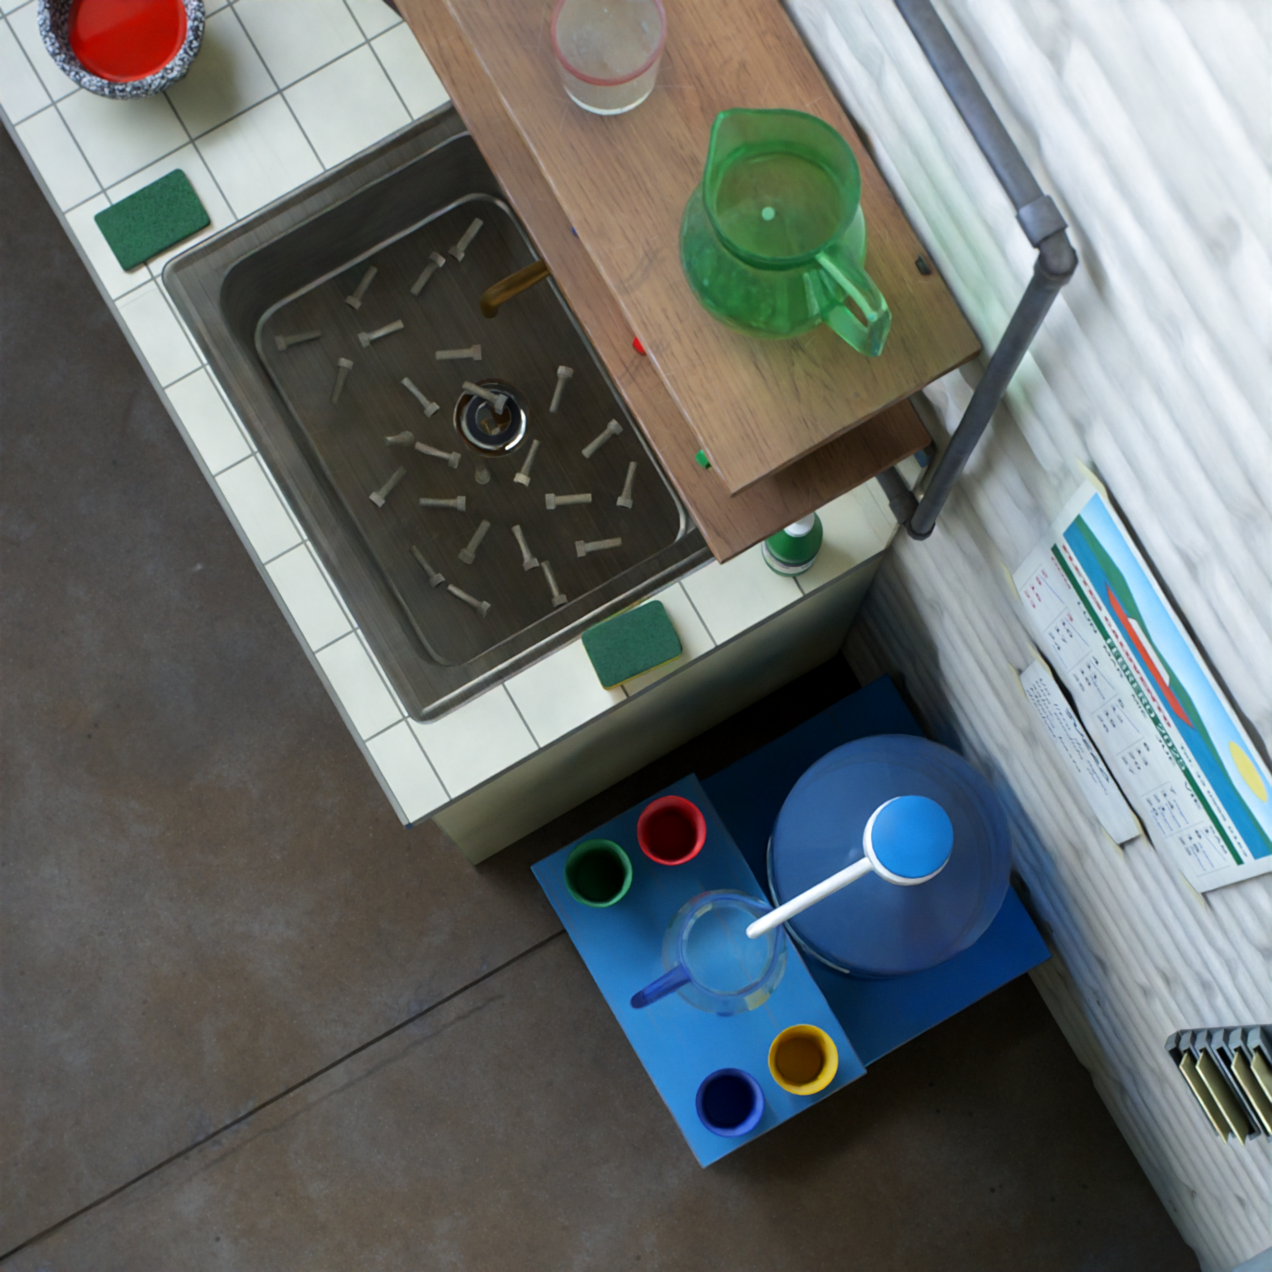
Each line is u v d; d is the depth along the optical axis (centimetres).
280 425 327.5
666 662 324.0
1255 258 168.8
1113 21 170.2
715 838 350.0
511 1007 410.4
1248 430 186.2
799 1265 407.6
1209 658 226.7
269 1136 408.9
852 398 236.8
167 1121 409.1
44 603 414.9
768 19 239.3
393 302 346.2
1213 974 288.8
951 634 323.5
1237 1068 268.3
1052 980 391.1
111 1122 409.1
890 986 368.6
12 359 417.7
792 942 349.2
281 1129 409.0
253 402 327.7
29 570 415.3
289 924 411.3
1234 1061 269.3
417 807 324.4
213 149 330.3
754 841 370.0
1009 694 312.4
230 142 330.3
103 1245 407.7
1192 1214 385.6
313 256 339.4
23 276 418.7
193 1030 410.1
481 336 345.8
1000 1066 409.9
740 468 236.3
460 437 344.7
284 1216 408.1
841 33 228.3
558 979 410.8
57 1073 409.6
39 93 330.7
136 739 413.4
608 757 374.3
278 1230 407.9
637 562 343.7
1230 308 177.3
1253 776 229.2
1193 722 238.1
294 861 412.0
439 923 411.4
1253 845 241.5
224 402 328.0
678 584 326.4
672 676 330.2
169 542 415.6
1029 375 230.3
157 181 329.0
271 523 326.9
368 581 326.1
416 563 343.7
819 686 414.1
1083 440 227.7
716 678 357.0
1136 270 190.0
